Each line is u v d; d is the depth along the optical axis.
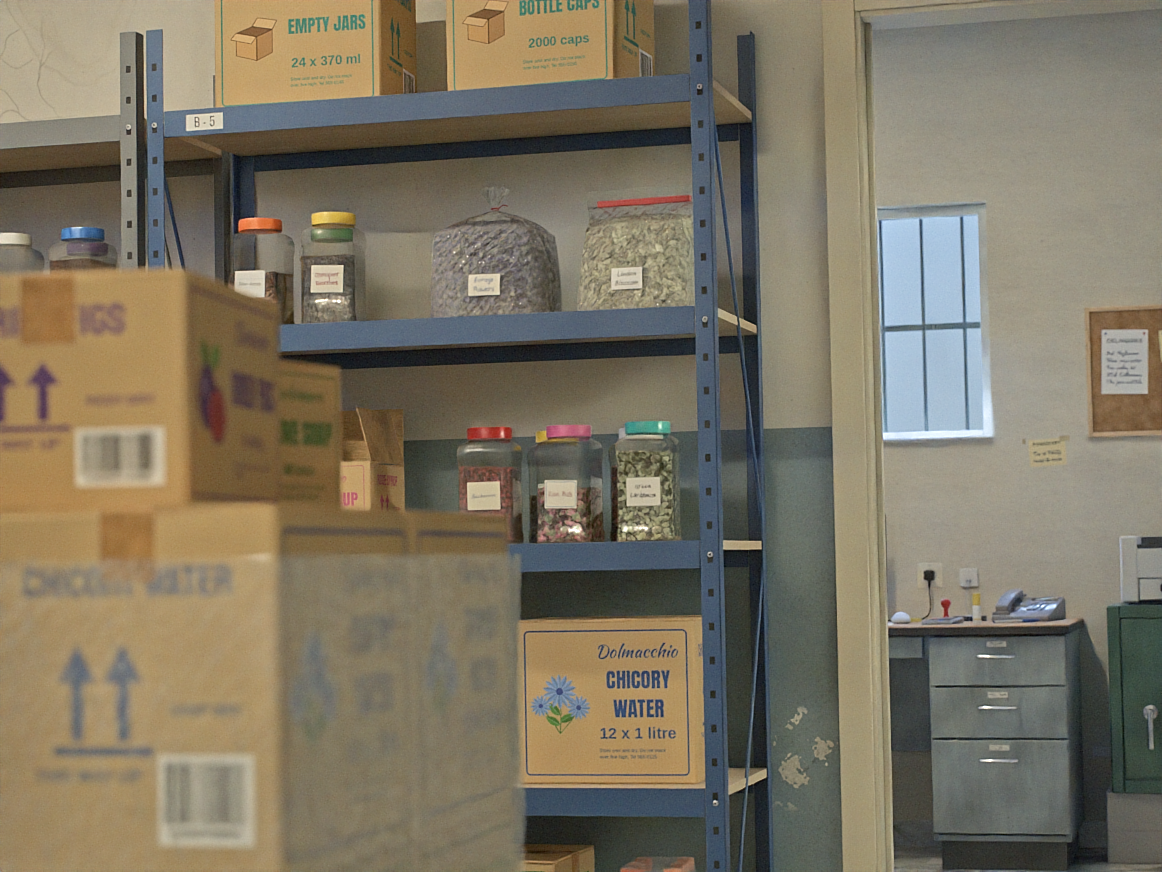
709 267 4.393
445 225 5.007
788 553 4.789
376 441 4.734
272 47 4.722
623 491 4.506
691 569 4.838
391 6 4.758
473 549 2.469
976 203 8.291
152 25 5.201
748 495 4.805
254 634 1.944
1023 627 7.457
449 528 2.390
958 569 8.197
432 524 2.336
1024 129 8.209
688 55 4.890
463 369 4.982
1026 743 7.461
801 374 4.800
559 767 4.504
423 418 4.999
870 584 4.738
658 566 4.393
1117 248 8.110
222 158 5.098
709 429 4.379
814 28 4.826
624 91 4.452
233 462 2.174
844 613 4.742
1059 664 7.447
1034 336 8.168
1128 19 8.136
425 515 2.321
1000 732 7.483
